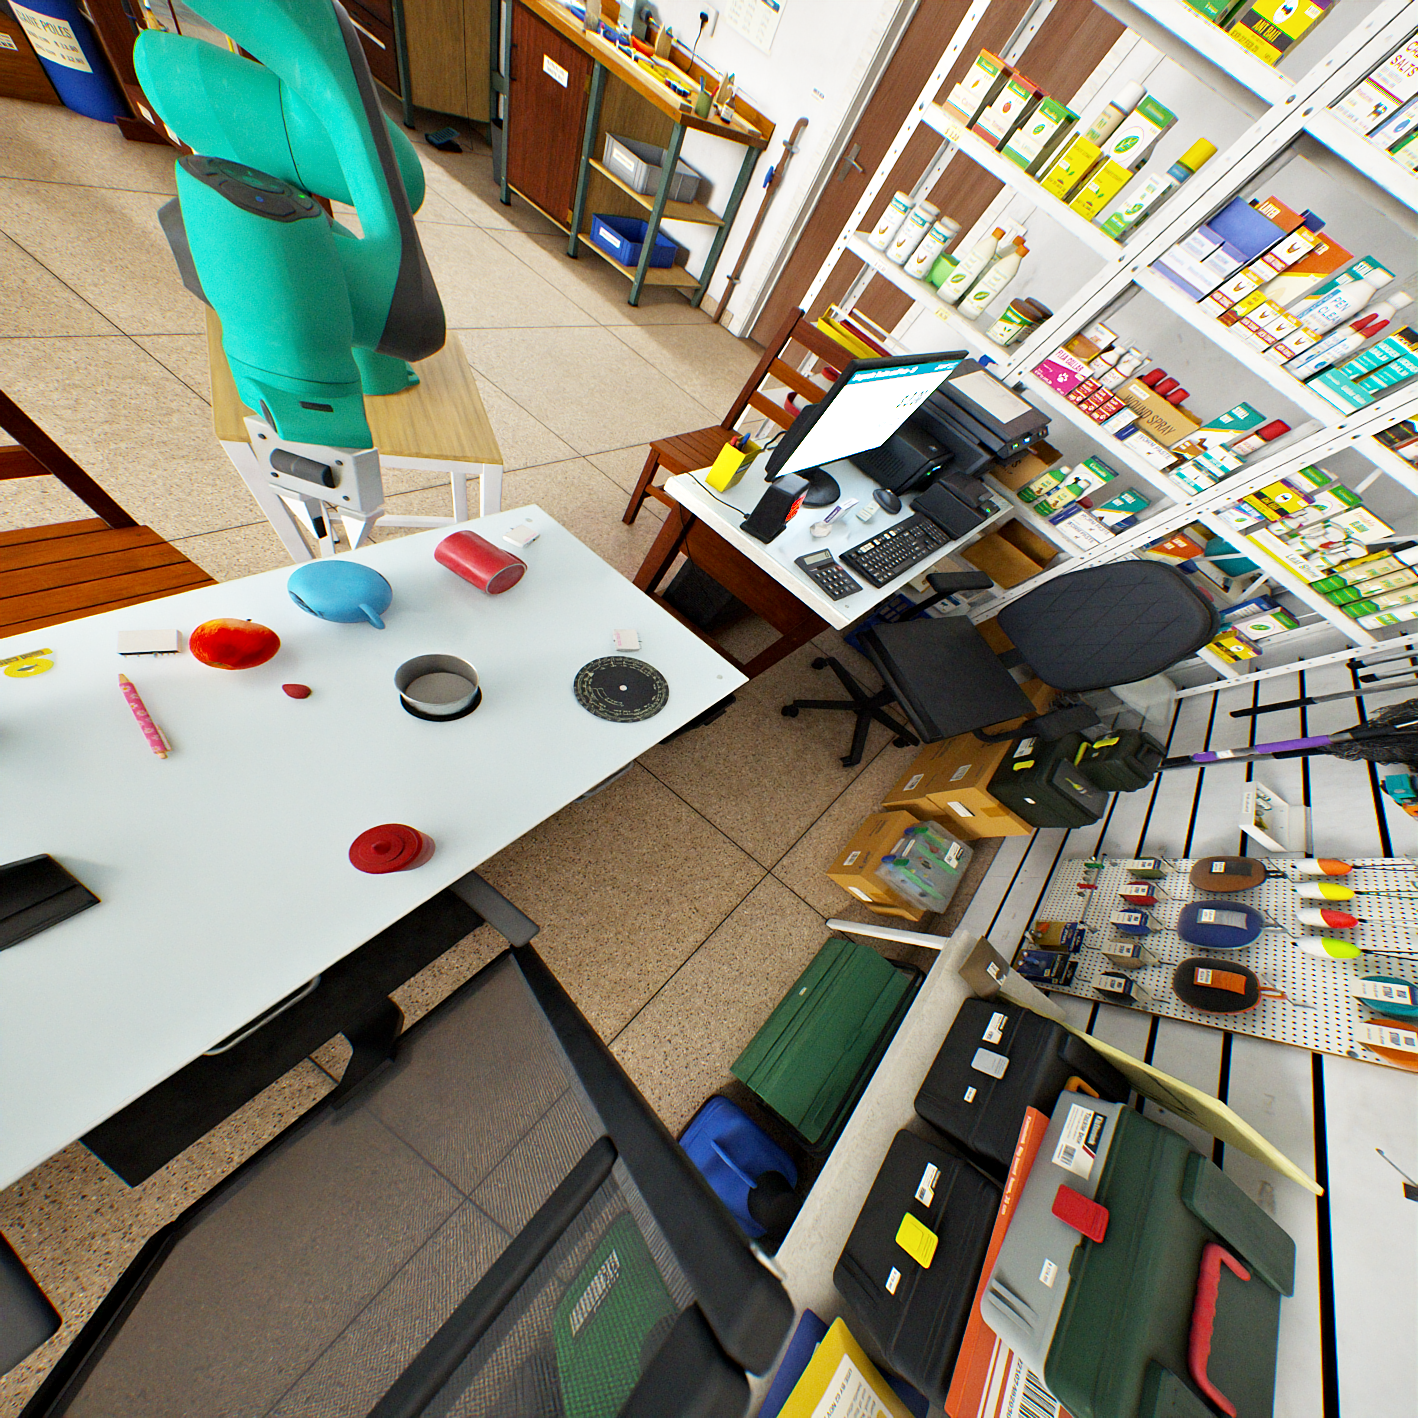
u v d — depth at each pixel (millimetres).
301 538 946
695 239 2979
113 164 1918
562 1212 262
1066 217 1225
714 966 1302
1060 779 1333
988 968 983
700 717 1617
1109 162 1147
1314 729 1348
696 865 1416
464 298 2331
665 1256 216
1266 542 1423
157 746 521
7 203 1652
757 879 1463
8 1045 404
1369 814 1052
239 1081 621
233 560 1356
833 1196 751
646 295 3032
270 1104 907
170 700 557
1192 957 996
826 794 1705
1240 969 891
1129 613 1298
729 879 1432
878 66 2146
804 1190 1077
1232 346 1211
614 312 2787
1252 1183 693
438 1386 220
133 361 1538
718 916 1369
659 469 2243
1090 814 1299
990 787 1435
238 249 323
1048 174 1211
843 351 1484
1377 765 1141
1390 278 1077
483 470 896
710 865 1431
